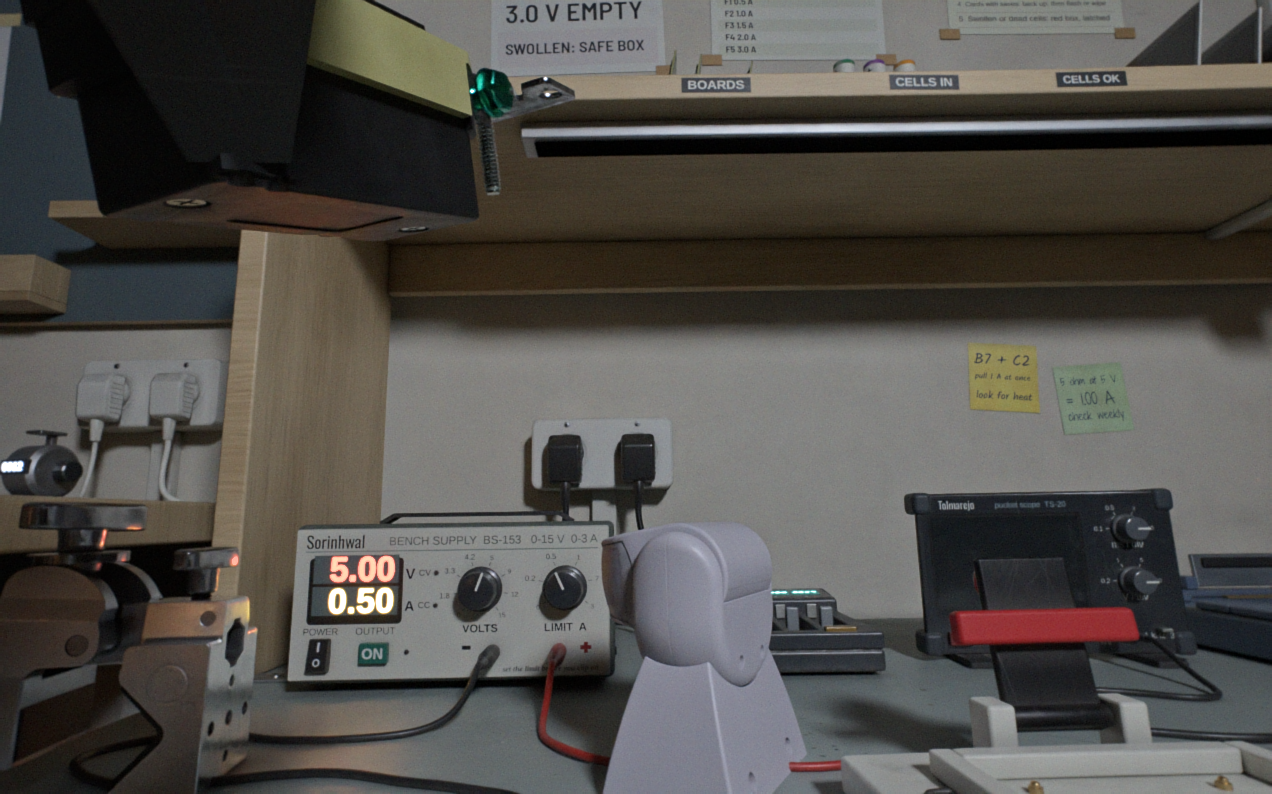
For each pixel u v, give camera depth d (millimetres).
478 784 265
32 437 732
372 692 412
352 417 625
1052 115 509
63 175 768
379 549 418
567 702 383
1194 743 230
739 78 487
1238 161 587
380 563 417
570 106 492
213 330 754
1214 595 567
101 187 81
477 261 726
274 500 486
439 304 759
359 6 88
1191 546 711
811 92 485
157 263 749
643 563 260
